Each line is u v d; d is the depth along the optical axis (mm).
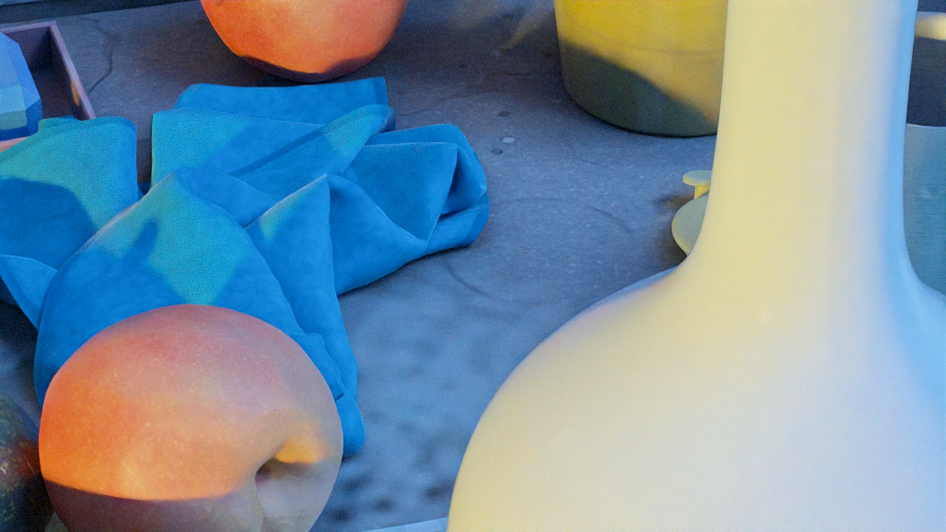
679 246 877
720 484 489
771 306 489
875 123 473
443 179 866
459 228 871
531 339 832
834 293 487
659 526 491
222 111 930
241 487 694
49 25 969
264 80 975
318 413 708
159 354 696
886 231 488
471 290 856
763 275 488
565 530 501
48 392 714
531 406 526
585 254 873
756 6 464
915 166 754
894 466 489
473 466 534
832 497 486
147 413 687
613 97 934
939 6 2720
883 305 493
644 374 506
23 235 874
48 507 727
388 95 965
